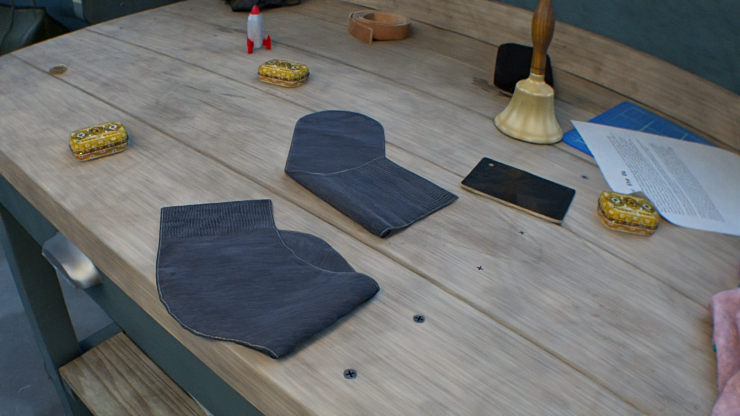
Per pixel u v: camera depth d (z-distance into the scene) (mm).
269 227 475
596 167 581
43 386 1438
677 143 644
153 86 719
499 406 346
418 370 369
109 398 1119
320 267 441
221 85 715
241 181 537
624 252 466
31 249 997
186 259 445
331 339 389
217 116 644
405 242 469
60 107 681
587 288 429
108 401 1113
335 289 404
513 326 398
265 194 521
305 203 510
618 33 736
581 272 444
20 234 965
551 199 518
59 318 1119
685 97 685
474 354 379
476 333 393
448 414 342
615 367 367
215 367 414
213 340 395
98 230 480
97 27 957
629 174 568
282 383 361
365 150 576
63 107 680
